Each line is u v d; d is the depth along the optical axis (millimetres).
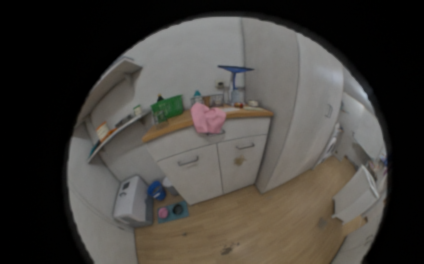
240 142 627
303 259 511
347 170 1272
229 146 620
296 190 1091
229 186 976
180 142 471
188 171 641
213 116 418
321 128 578
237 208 998
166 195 1112
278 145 617
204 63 391
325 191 1012
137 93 338
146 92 382
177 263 581
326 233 612
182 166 591
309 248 575
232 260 641
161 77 352
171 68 327
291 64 184
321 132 627
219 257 663
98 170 372
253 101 553
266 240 746
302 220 817
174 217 919
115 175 675
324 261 369
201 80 512
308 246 595
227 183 923
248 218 917
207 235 810
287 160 719
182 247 708
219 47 277
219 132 504
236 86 637
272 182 920
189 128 437
